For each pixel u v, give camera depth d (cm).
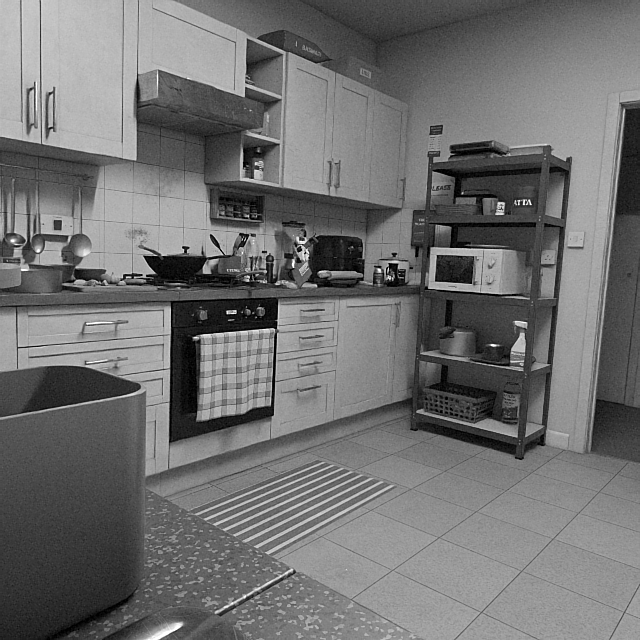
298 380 294.7
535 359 336.8
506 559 207.1
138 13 235.2
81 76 220.7
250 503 242.5
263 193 341.0
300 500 247.8
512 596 184.1
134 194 276.8
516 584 191.1
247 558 30.7
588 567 204.2
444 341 355.9
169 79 233.1
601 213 315.9
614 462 317.7
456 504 252.5
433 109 382.4
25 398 29.7
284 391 287.5
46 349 194.0
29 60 205.3
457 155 340.7
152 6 239.5
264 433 279.7
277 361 281.2
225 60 271.7
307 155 322.0
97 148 228.1
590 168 319.7
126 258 277.3
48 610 23.2
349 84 342.3
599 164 316.6
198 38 259.0
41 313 191.4
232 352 247.4
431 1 340.4
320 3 350.0
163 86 231.3
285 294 276.8
